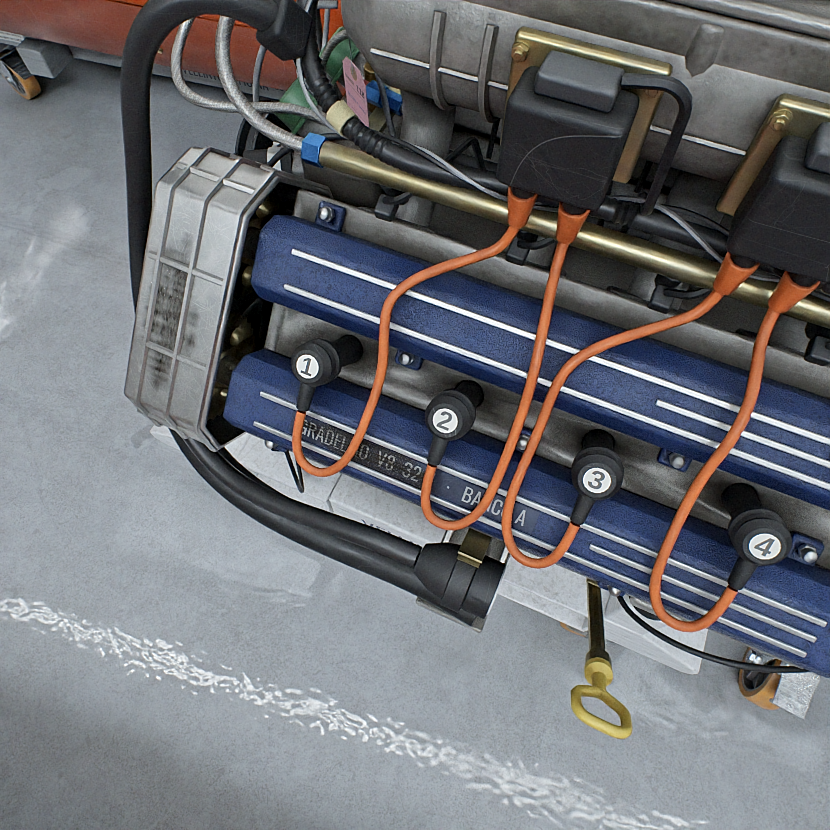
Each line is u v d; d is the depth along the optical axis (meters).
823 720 1.014
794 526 0.430
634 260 0.393
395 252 0.448
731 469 0.397
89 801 0.964
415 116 0.451
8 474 1.218
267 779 0.977
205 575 1.126
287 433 0.476
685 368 0.387
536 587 0.831
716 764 0.985
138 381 0.483
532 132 0.310
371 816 0.954
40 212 1.542
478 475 0.438
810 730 1.007
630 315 0.426
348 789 0.971
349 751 0.995
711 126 0.311
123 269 1.457
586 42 0.302
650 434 0.400
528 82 0.306
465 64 0.338
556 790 0.970
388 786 0.973
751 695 0.965
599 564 0.429
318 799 0.965
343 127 0.406
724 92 0.299
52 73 1.497
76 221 1.528
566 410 0.422
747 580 0.382
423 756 0.992
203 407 0.475
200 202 0.431
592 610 0.493
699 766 0.984
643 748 0.996
